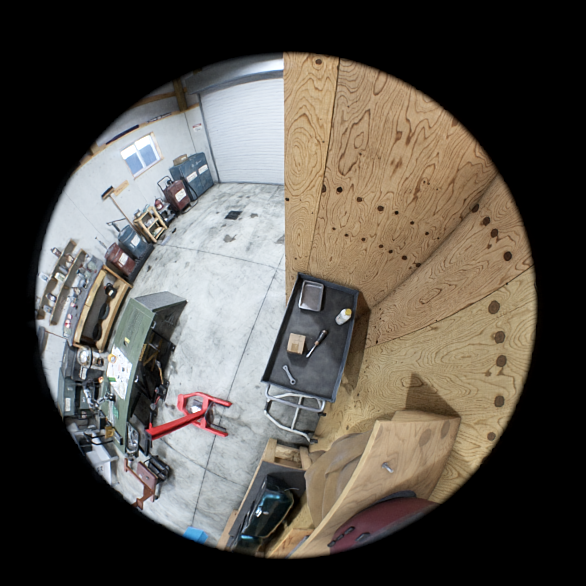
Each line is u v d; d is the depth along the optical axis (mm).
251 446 1310
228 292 2032
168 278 2145
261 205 2770
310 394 826
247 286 2063
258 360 1715
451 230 359
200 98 948
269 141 2105
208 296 2012
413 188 330
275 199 2855
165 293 1926
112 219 1404
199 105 1100
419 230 462
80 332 976
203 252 2316
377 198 445
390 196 410
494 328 157
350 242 710
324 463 533
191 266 2215
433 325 452
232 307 1953
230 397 1542
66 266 712
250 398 1547
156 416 1332
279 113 1460
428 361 421
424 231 451
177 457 1116
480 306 223
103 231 1309
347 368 1311
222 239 2412
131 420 1212
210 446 1266
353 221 593
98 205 965
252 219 2592
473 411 138
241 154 2481
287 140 345
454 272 362
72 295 936
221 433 1302
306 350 925
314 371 877
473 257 257
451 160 150
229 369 1667
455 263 356
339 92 138
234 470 1146
